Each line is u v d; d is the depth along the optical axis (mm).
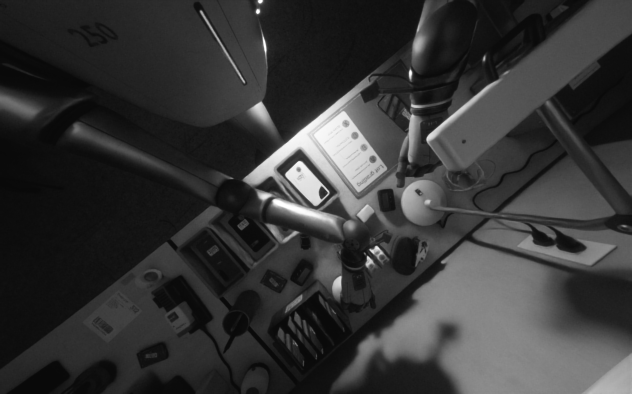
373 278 566
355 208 557
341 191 552
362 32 1440
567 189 503
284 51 1403
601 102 600
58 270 1338
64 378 506
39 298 1336
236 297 539
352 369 494
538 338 318
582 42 185
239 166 1402
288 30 1402
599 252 356
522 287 388
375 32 1447
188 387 531
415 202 541
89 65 200
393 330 504
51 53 183
